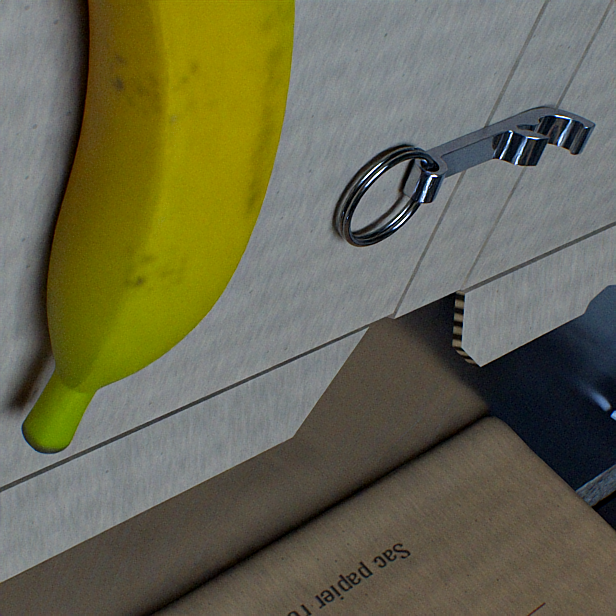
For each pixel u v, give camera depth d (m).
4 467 0.305
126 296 0.238
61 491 0.326
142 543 0.398
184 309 0.247
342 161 0.315
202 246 0.235
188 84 0.205
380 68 0.298
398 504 0.505
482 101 0.344
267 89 0.216
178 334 0.256
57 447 0.277
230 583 0.459
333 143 0.306
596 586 0.504
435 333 0.446
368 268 0.366
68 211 0.243
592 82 0.384
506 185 0.393
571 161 0.415
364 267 0.364
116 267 0.236
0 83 0.218
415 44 0.301
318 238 0.334
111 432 0.329
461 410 0.525
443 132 0.341
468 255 0.410
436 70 0.316
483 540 0.505
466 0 0.303
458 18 0.306
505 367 0.526
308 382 0.383
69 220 0.243
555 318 0.476
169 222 0.227
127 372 0.260
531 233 0.434
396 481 0.512
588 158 0.423
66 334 0.253
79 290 0.244
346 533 0.489
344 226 0.327
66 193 0.245
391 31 0.290
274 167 0.296
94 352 0.251
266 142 0.227
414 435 0.506
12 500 0.315
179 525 0.408
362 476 0.497
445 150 0.343
